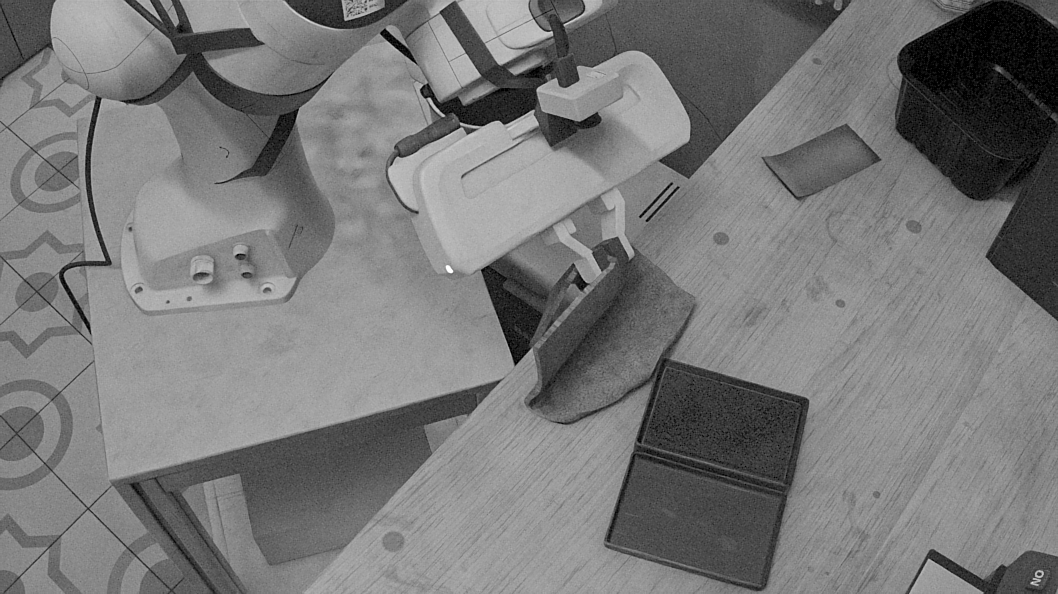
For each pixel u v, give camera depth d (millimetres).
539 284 1409
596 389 745
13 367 1696
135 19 723
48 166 1944
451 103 1796
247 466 977
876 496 713
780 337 785
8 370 1692
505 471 723
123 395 967
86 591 1485
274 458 980
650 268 801
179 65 770
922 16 992
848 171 875
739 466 711
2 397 1663
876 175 874
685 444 720
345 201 1097
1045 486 715
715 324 790
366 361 993
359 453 1352
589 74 618
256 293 1022
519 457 729
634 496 710
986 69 953
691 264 820
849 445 735
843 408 752
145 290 1024
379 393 974
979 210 856
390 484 1329
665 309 784
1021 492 713
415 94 1183
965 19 885
